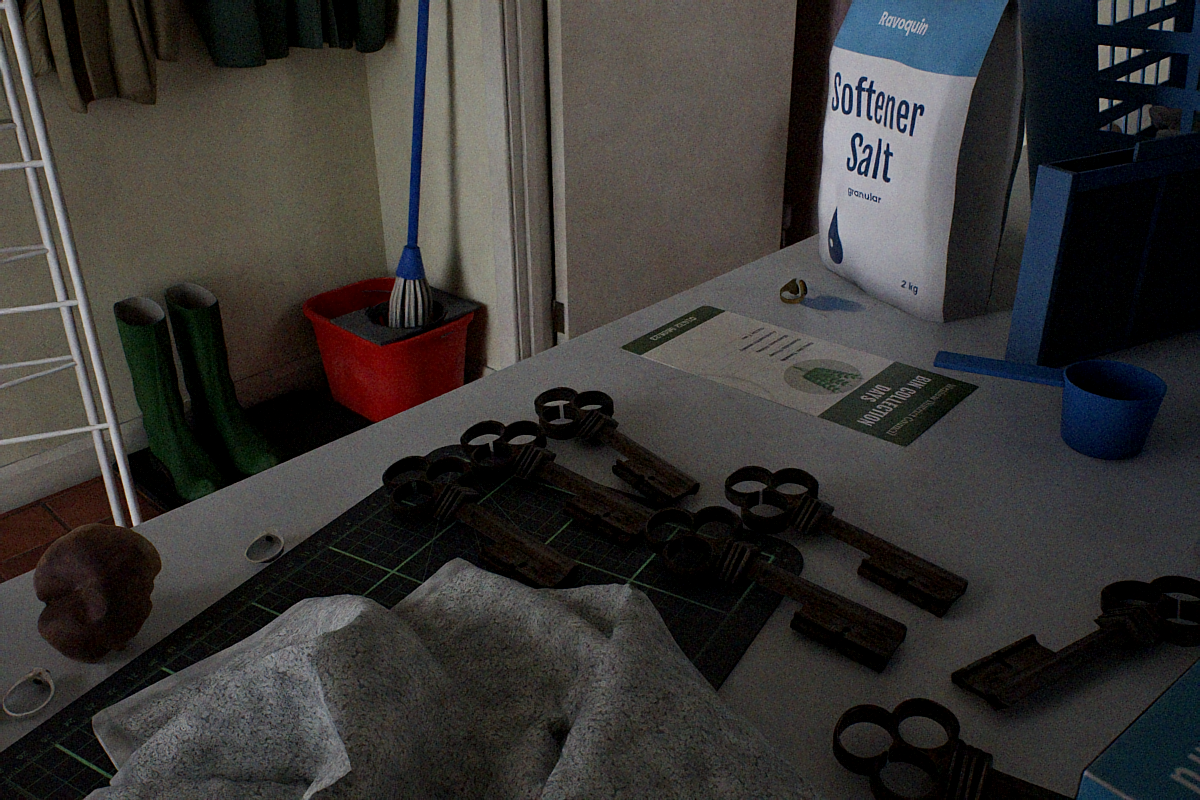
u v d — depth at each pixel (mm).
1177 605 486
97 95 2008
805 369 703
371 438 630
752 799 342
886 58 749
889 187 764
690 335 753
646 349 733
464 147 2382
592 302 2537
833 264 848
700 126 2601
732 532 509
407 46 2402
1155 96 776
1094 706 430
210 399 2342
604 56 2313
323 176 2544
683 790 336
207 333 2277
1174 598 468
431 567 514
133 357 2215
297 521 554
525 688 407
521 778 346
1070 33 795
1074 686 441
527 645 417
